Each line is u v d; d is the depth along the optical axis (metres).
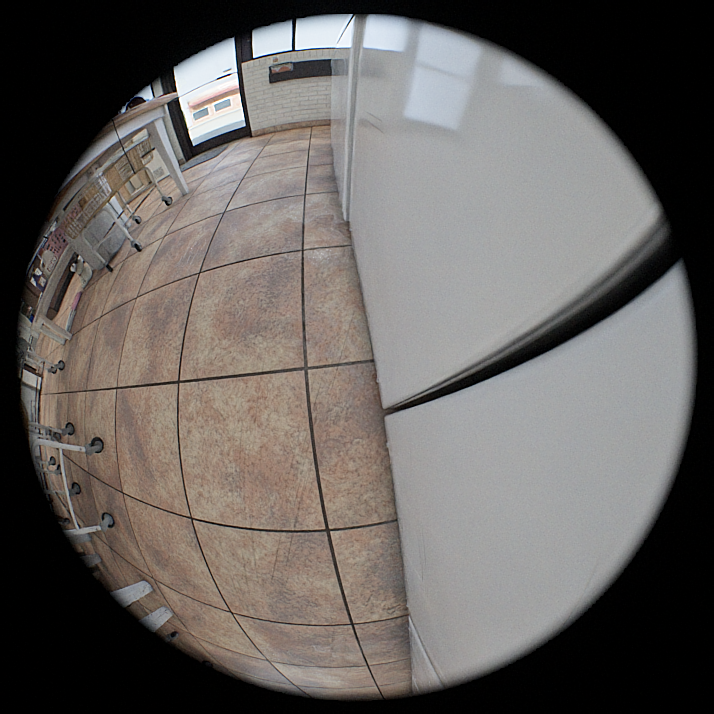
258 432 0.503
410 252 0.220
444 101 0.066
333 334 0.602
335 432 0.519
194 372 0.538
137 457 0.416
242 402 0.525
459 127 0.073
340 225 0.759
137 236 0.783
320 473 0.482
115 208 0.574
